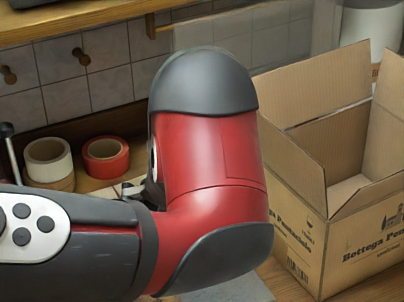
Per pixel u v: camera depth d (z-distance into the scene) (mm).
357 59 1338
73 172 1475
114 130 1592
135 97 1580
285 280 1271
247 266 556
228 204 544
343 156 1440
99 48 1470
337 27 1508
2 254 456
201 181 554
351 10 1472
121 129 1599
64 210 488
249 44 1644
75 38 1432
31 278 469
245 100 588
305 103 1310
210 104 574
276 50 1691
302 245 1207
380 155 1422
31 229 466
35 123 1500
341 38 1519
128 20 1465
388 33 1508
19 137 1491
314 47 1598
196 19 1251
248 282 1170
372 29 1492
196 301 1140
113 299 515
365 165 1479
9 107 1451
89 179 1514
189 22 1246
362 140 1444
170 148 582
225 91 580
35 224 469
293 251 1243
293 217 1202
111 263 489
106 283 495
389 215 1192
